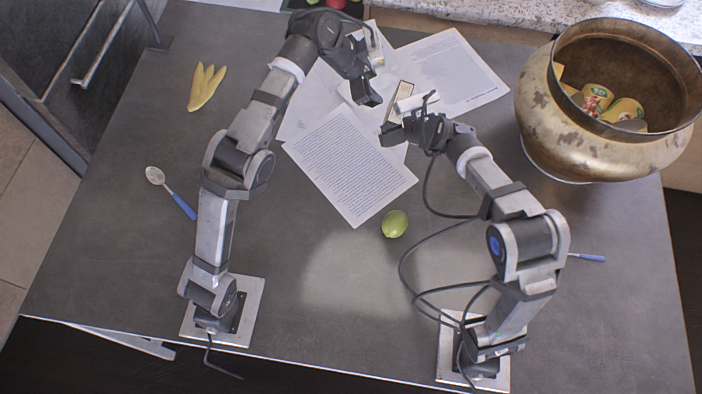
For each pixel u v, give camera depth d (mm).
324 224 1059
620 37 1031
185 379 1740
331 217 1068
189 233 1043
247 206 1076
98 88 1712
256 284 981
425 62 1283
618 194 1110
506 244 583
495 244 610
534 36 1444
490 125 1193
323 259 1022
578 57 1146
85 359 1765
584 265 1027
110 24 1714
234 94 1222
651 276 1019
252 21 1342
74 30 1534
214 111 1196
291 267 1012
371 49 792
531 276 611
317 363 924
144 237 1037
